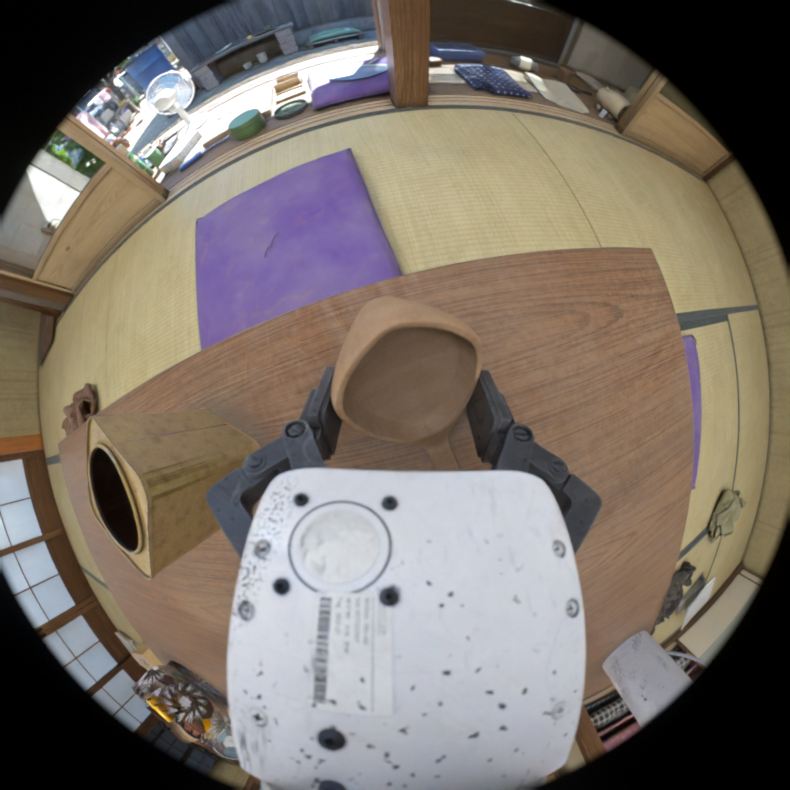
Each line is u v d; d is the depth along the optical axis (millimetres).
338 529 59
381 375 122
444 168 487
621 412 152
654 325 147
